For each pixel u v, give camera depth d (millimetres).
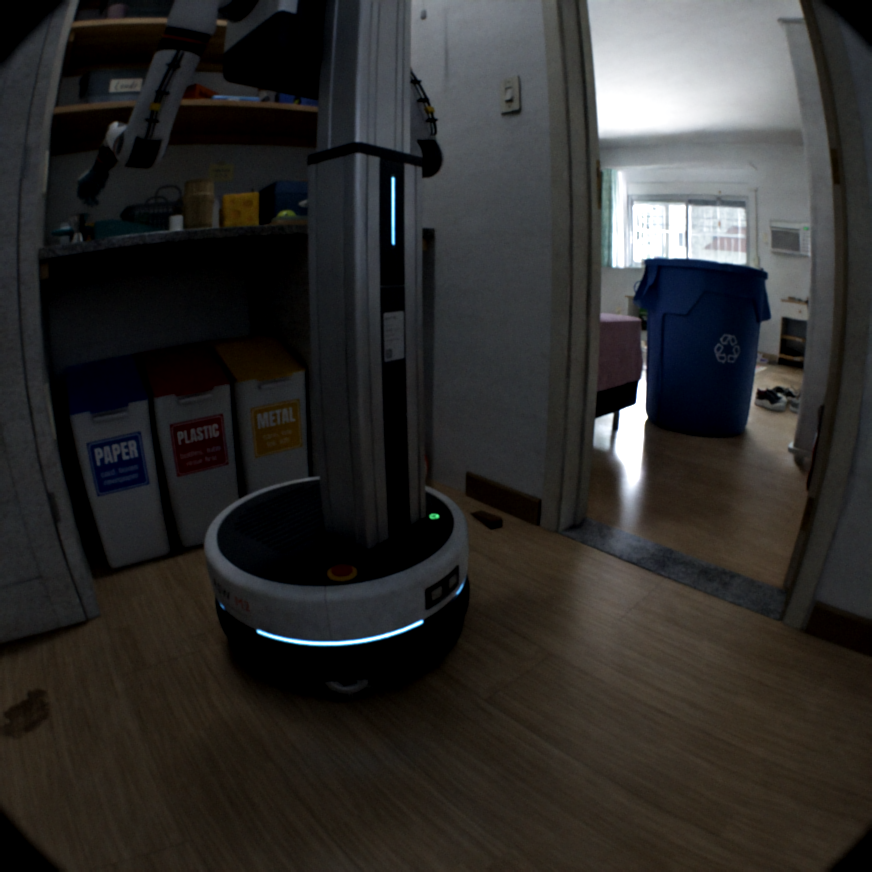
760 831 493
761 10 1874
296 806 621
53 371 1356
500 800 649
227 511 1036
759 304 2189
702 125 4553
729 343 2215
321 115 698
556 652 997
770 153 4590
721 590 1149
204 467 1362
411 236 799
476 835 585
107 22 880
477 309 1575
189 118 1290
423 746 764
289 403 1499
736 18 2092
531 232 1355
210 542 905
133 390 1212
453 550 908
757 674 845
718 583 1180
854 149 648
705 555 1328
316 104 1471
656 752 708
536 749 749
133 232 1051
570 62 1114
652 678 891
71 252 937
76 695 752
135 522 1249
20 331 810
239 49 665
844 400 814
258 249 1672
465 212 1521
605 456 2140
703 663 910
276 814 600
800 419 1941
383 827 598
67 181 1221
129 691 804
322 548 905
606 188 6092
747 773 615
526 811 624
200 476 1360
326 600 766
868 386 773
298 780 674
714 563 1282
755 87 3129
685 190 5650
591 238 1295
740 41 2397
